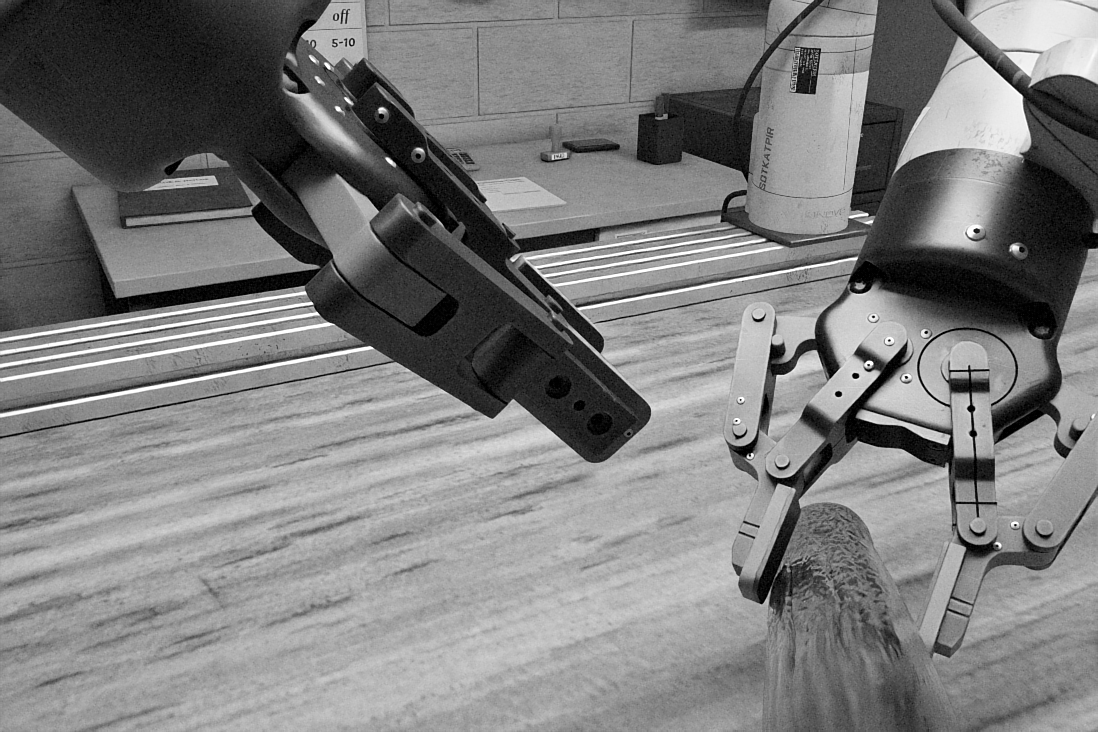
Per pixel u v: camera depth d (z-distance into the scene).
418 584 0.517
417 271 0.185
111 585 0.513
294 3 0.188
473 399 0.214
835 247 0.941
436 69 2.195
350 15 2.053
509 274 0.228
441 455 0.639
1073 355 0.795
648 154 2.159
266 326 0.723
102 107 0.186
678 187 1.980
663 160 2.151
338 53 2.069
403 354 0.195
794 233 0.925
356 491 0.598
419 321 0.198
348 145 0.194
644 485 0.608
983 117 0.363
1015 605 0.507
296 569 0.527
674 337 0.819
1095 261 1.011
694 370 0.761
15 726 0.425
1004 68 0.328
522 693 0.446
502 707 0.438
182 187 1.847
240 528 0.561
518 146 2.300
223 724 0.427
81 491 0.595
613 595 0.511
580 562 0.536
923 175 0.365
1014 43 0.378
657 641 0.479
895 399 0.351
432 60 2.184
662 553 0.545
